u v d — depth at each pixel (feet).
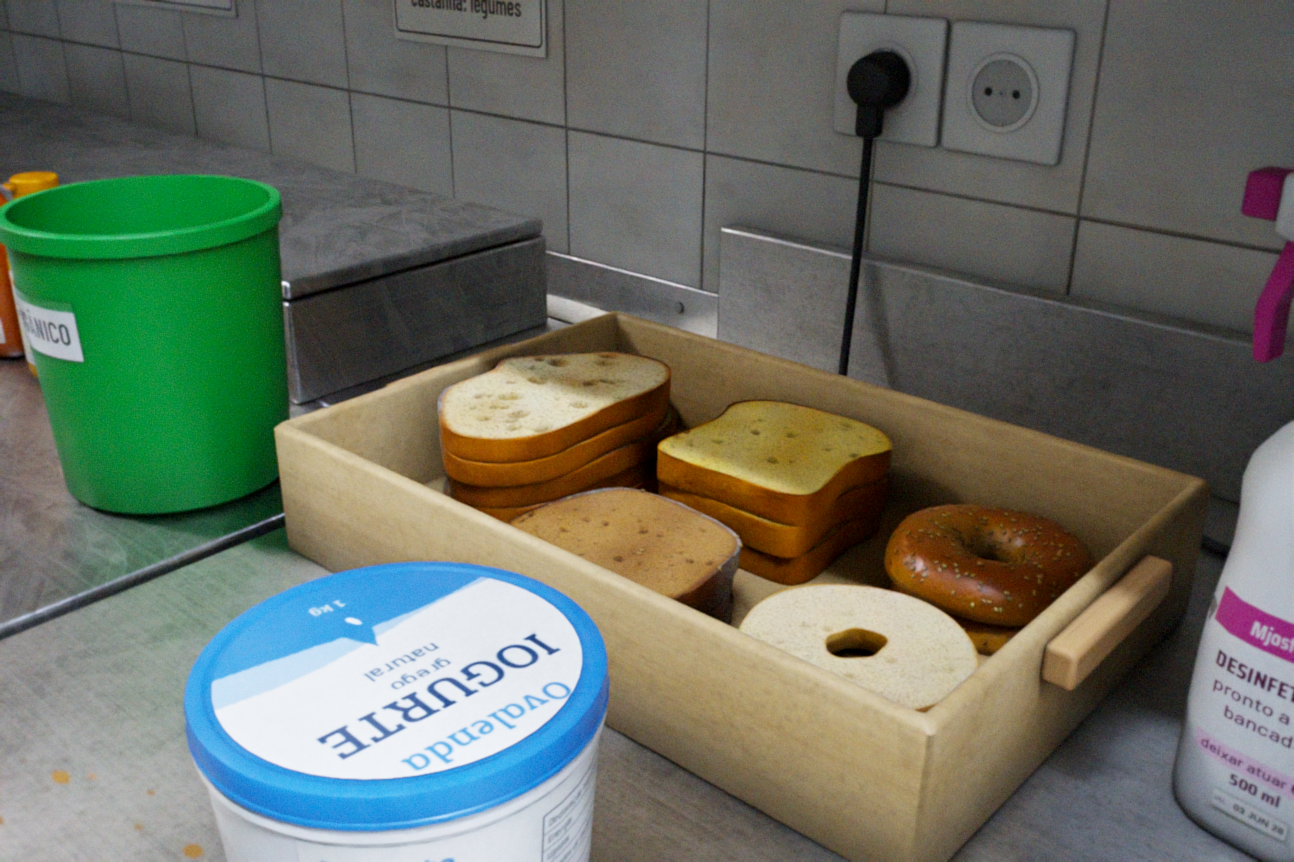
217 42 4.553
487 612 1.403
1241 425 2.467
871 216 2.954
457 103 3.795
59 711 1.883
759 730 1.637
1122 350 2.582
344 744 1.189
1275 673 1.515
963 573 1.974
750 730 1.648
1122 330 2.569
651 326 2.755
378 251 3.092
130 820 1.666
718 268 3.309
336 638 1.354
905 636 1.823
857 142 2.920
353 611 1.404
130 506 2.434
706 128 3.199
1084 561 2.017
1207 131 2.406
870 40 2.801
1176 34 2.392
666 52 3.213
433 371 2.485
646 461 2.426
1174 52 2.404
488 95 3.695
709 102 3.169
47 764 1.770
